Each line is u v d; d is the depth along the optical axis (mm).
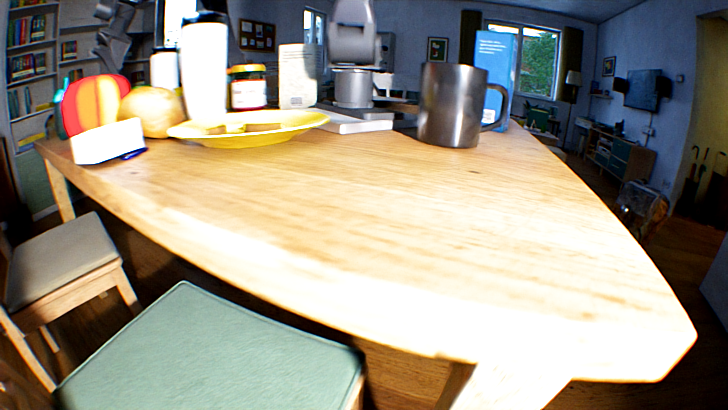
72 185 1600
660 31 1710
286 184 184
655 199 858
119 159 242
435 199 171
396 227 137
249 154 252
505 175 227
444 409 180
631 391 540
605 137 3111
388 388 724
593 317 76
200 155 249
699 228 1653
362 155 258
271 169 212
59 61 1219
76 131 301
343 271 105
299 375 336
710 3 698
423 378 755
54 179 618
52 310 373
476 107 284
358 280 102
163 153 259
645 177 2269
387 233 132
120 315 816
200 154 253
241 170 209
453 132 294
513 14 4190
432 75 281
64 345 580
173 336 359
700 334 608
